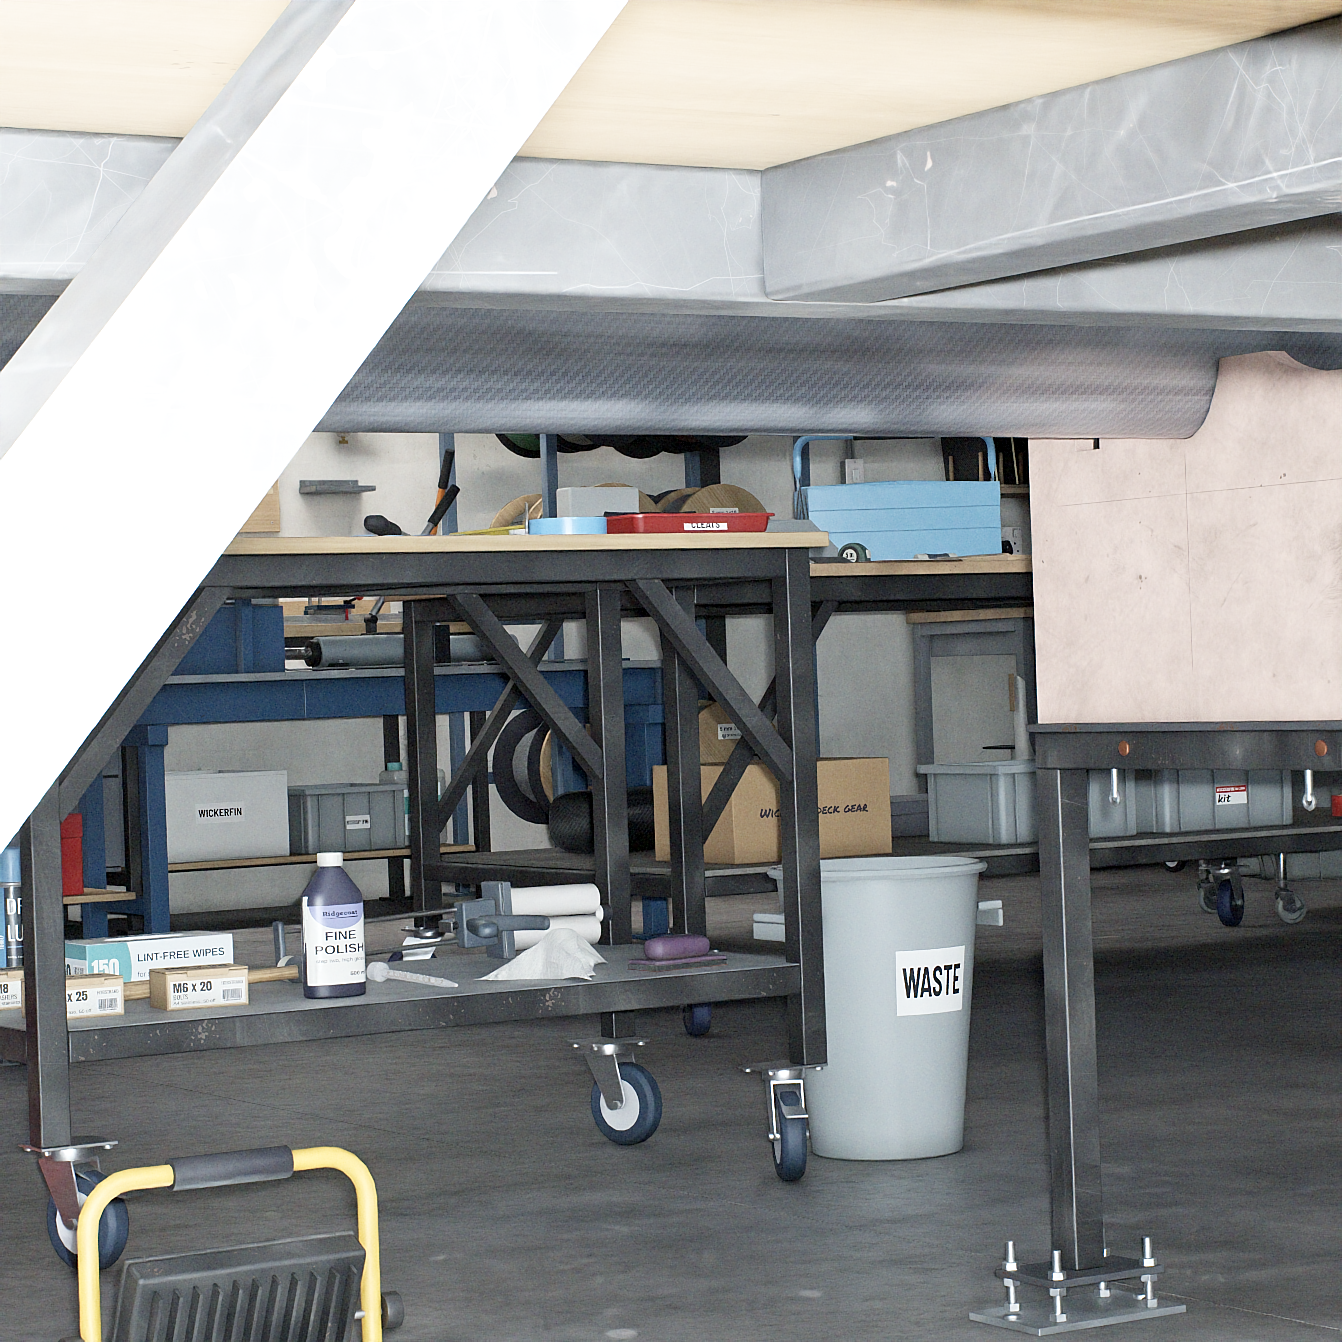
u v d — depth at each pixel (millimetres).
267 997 4546
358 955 4522
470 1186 4820
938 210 953
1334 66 817
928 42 834
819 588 6905
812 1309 3802
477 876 7446
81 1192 4207
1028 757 11629
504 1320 3803
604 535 4597
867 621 12434
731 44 827
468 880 7482
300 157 448
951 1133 4957
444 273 974
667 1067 6192
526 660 5155
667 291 1014
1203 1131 5114
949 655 12408
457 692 9007
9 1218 4683
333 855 4513
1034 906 9933
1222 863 8891
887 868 5169
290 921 10434
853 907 4889
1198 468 3490
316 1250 2934
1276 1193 4504
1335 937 8492
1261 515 3412
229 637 8661
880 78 882
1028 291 1083
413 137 457
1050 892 3706
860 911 4886
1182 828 7558
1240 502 3438
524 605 7233
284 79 453
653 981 4646
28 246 909
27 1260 4329
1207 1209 4393
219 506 441
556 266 994
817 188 1003
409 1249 4303
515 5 466
